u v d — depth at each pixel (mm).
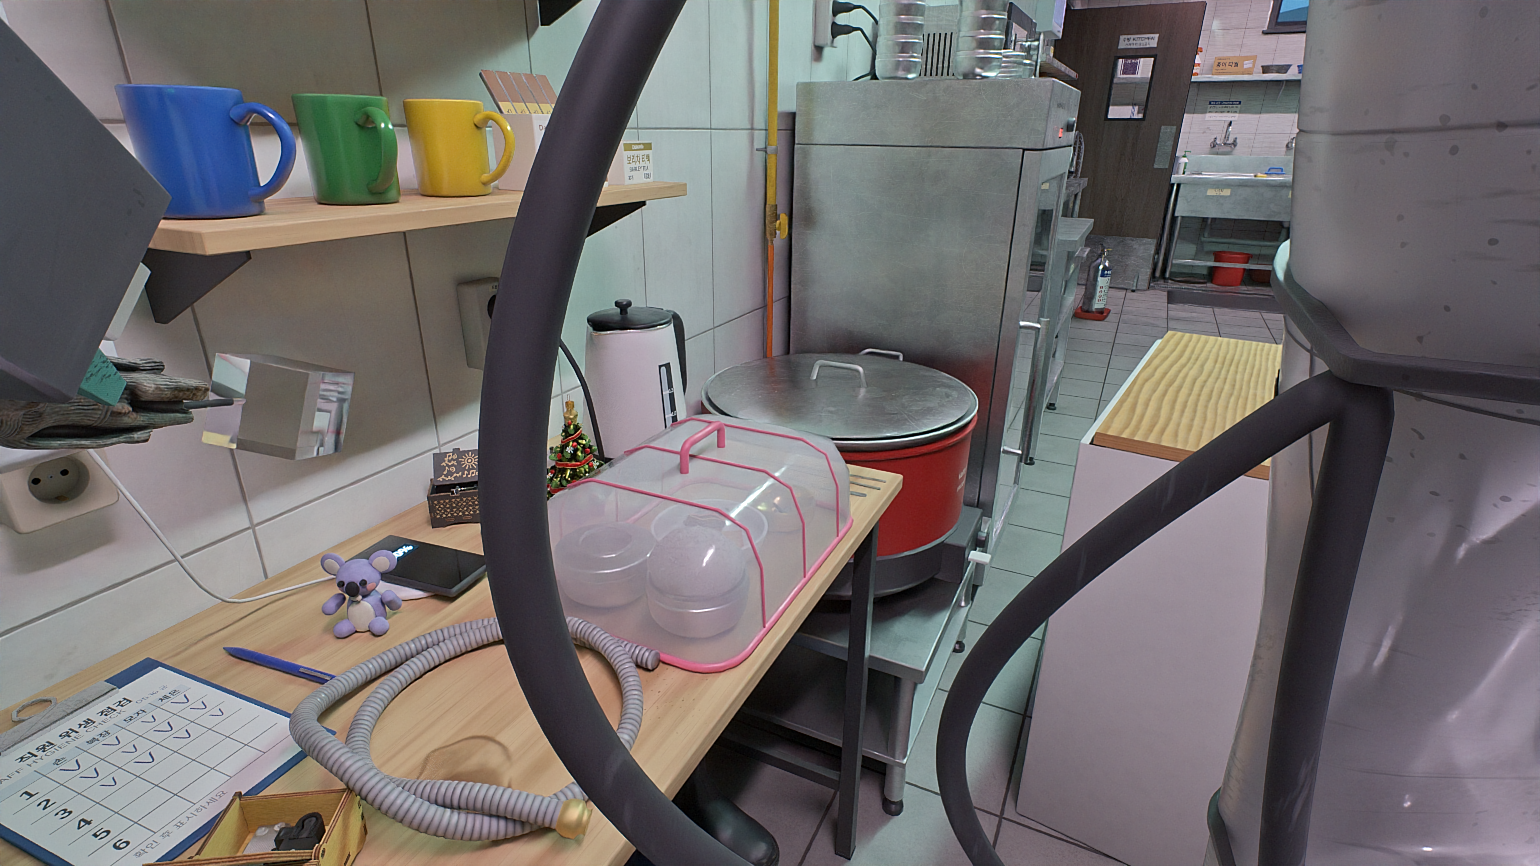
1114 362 4312
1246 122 6559
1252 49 6382
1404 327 100
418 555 846
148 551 734
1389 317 102
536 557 77
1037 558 2322
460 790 521
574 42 1129
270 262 789
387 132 688
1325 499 105
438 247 973
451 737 623
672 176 1416
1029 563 2295
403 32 879
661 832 90
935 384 1523
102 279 172
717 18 1462
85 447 244
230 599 726
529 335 71
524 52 1046
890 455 1286
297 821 502
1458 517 110
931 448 1316
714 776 1528
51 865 512
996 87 1528
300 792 518
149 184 183
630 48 69
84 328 168
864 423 1320
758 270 1804
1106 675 1265
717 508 725
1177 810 1269
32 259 155
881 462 1295
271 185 620
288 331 818
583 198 71
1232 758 181
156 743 610
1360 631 140
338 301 863
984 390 1743
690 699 667
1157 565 1164
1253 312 5552
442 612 782
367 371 912
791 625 775
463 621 768
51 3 607
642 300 1397
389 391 944
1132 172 6007
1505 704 136
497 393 72
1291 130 6446
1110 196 6135
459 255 1005
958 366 1750
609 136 70
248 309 778
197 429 754
